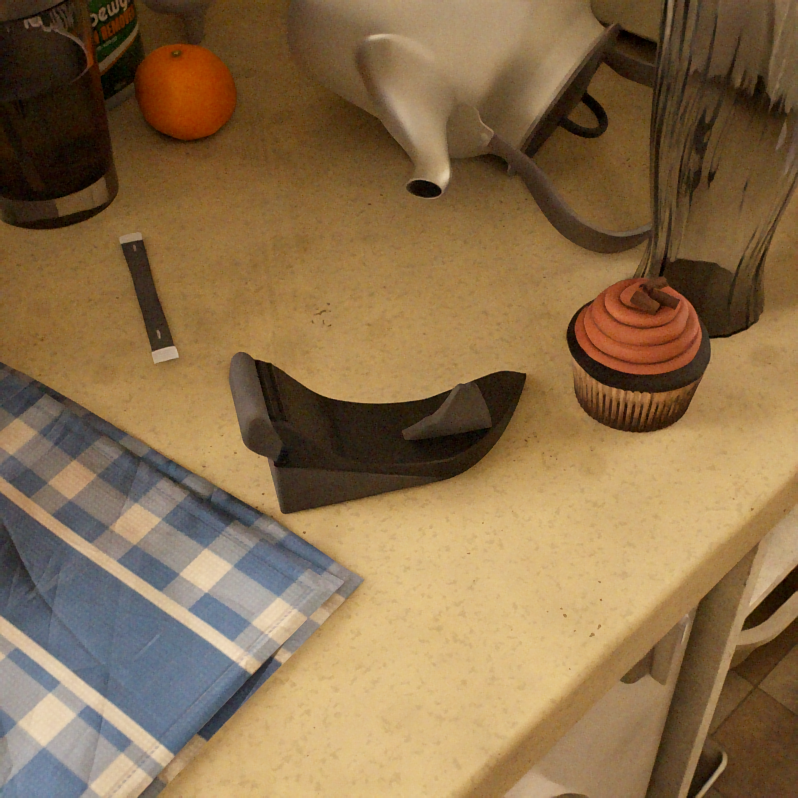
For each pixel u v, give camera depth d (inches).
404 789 15.81
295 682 17.03
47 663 17.09
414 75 22.97
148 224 25.31
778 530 41.36
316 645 17.48
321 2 23.32
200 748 16.27
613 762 29.56
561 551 18.68
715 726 55.70
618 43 30.83
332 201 25.83
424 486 19.72
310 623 17.71
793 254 24.16
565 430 20.62
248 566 18.21
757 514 19.43
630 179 26.25
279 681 17.04
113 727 16.22
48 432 20.38
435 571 18.43
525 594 18.08
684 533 18.91
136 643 17.29
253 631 17.32
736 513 19.20
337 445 18.92
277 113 28.56
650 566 18.44
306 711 16.68
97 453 19.99
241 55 30.69
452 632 17.60
